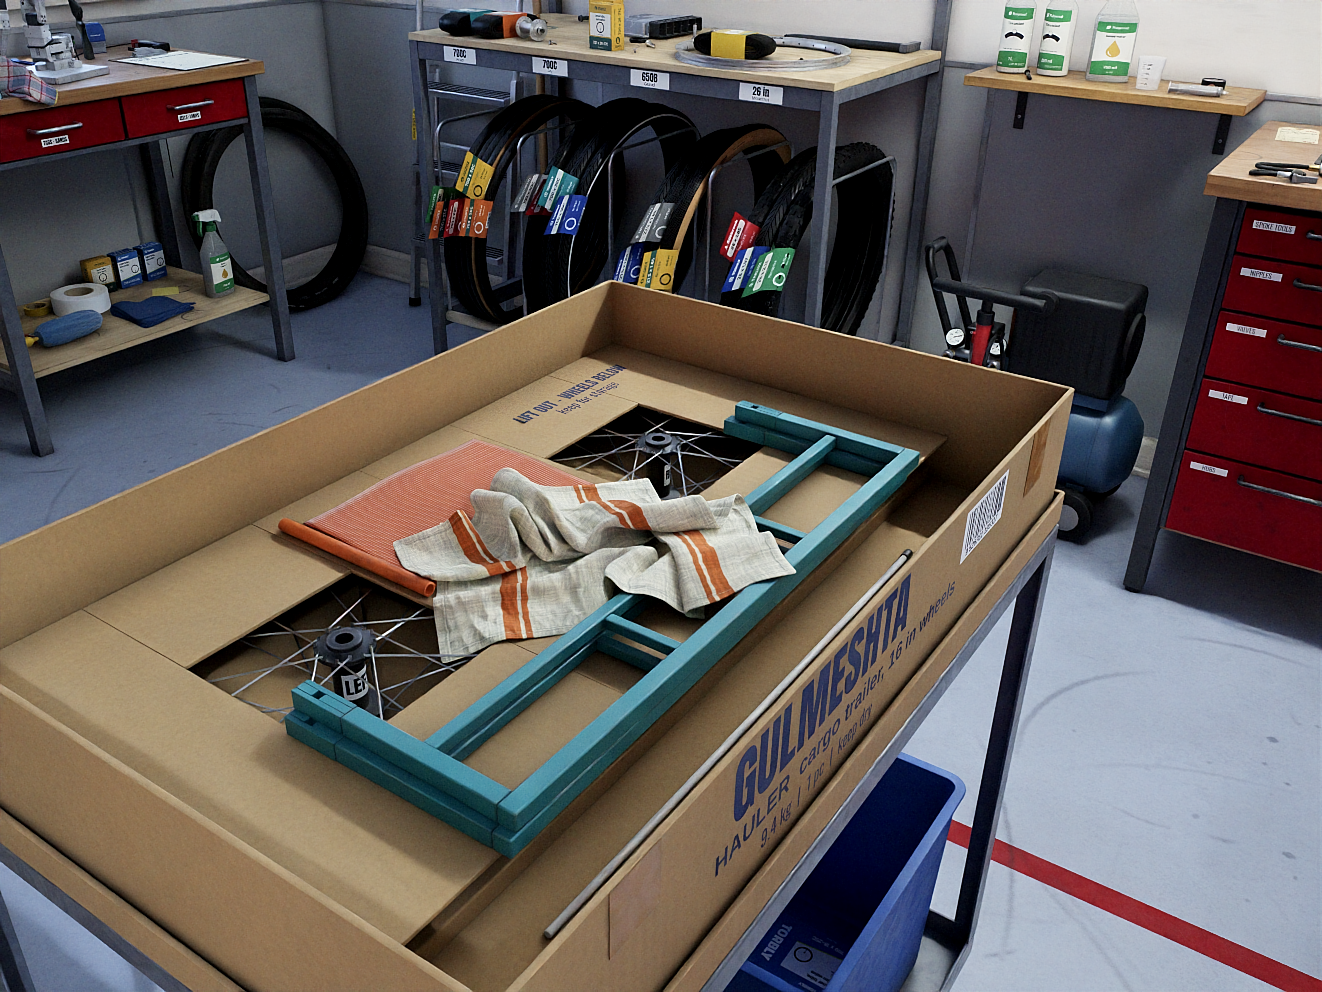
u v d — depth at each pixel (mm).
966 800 2012
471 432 1257
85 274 3549
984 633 1102
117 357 3717
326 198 4375
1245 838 1941
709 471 1324
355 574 1015
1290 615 2518
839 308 3257
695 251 3427
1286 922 1788
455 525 1047
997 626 2469
